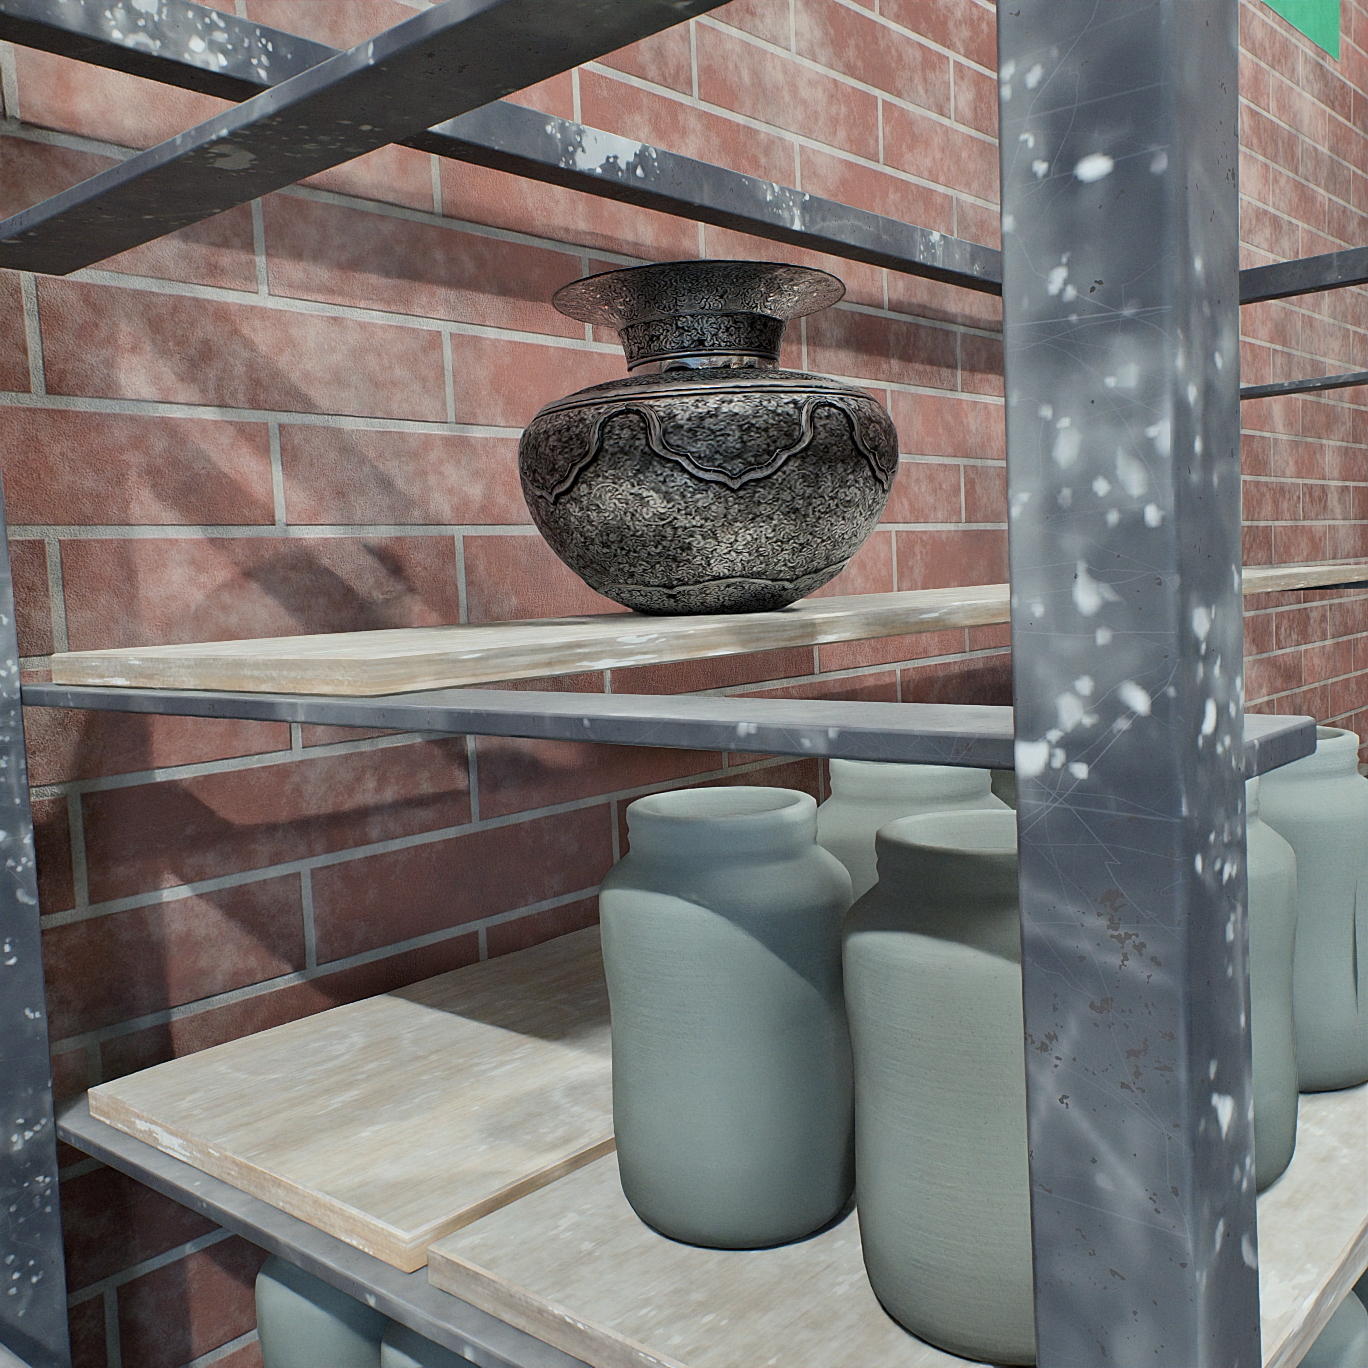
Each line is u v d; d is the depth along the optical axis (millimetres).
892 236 1072
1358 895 510
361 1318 576
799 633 597
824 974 415
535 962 748
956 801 501
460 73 392
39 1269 587
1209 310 221
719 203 913
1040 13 220
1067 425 223
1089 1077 231
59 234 545
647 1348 372
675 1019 410
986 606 721
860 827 500
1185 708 216
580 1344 389
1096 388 219
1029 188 224
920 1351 364
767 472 622
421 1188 475
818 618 607
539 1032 632
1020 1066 338
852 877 499
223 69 643
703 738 322
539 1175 485
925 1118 350
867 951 359
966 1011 340
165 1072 606
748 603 679
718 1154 409
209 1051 630
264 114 421
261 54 657
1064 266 221
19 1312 582
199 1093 578
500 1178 480
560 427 649
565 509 657
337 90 401
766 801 462
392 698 425
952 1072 343
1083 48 216
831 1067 421
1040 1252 240
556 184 837
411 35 371
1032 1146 239
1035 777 232
